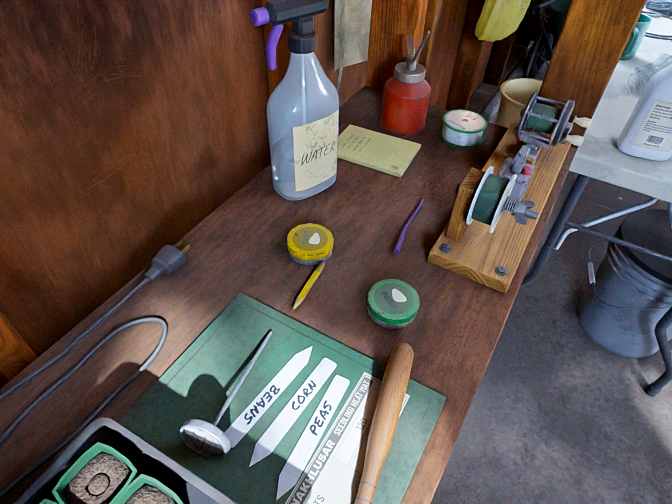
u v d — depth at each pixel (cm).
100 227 65.7
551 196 68.2
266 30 78.9
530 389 136.5
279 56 80.9
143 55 60.8
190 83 69.8
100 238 66.4
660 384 131.4
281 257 58.5
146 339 49.7
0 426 42.9
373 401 45.0
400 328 51.4
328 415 43.8
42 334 64.2
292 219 63.4
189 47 66.9
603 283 138.7
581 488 117.8
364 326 51.5
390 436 41.1
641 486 118.5
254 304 52.9
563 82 72.1
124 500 33.5
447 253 57.0
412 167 72.4
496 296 54.9
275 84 85.2
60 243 61.0
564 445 125.3
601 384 138.1
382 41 83.4
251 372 46.8
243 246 59.6
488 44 227.6
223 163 84.1
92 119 58.0
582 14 65.5
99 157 61.1
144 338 49.8
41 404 44.4
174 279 55.5
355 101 86.3
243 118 84.1
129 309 52.4
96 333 50.1
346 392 45.6
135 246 73.0
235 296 54.0
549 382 138.2
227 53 74.1
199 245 59.6
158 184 72.2
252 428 42.9
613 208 194.6
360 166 72.2
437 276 56.9
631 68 117.4
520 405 132.9
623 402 134.3
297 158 60.6
